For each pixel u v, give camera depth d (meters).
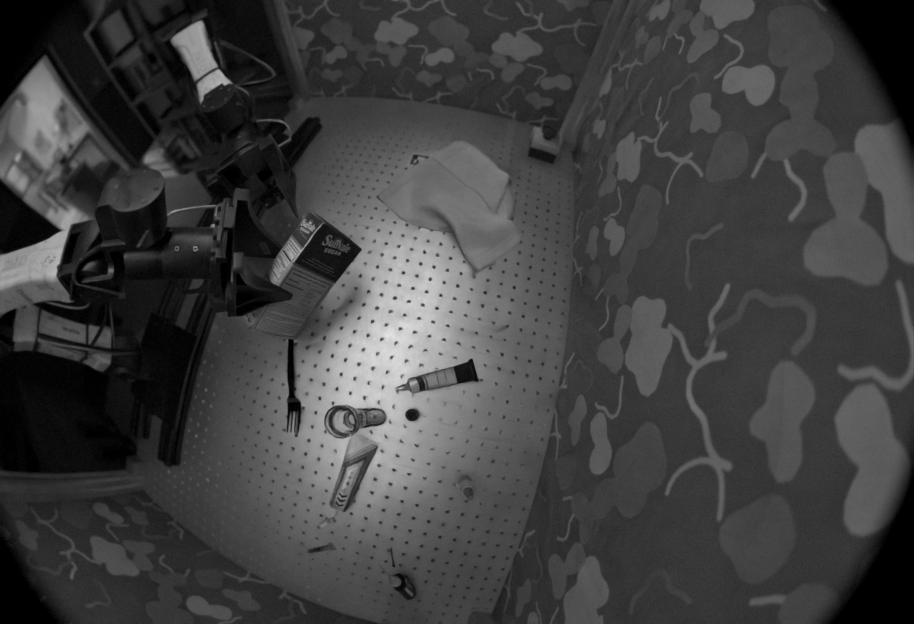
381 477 0.401
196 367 0.421
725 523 0.086
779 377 0.088
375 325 0.476
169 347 0.391
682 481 0.144
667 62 0.205
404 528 0.375
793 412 0.070
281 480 0.384
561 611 0.185
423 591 0.338
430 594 0.333
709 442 0.134
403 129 0.630
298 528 0.359
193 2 0.471
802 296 0.077
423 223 0.536
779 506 0.053
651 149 0.276
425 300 0.493
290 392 0.424
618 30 0.309
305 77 0.603
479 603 0.328
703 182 0.182
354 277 0.501
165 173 1.577
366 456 0.401
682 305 0.207
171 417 0.352
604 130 0.437
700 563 0.085
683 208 0.215
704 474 0.126
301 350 0.456
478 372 0.460
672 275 0.228
